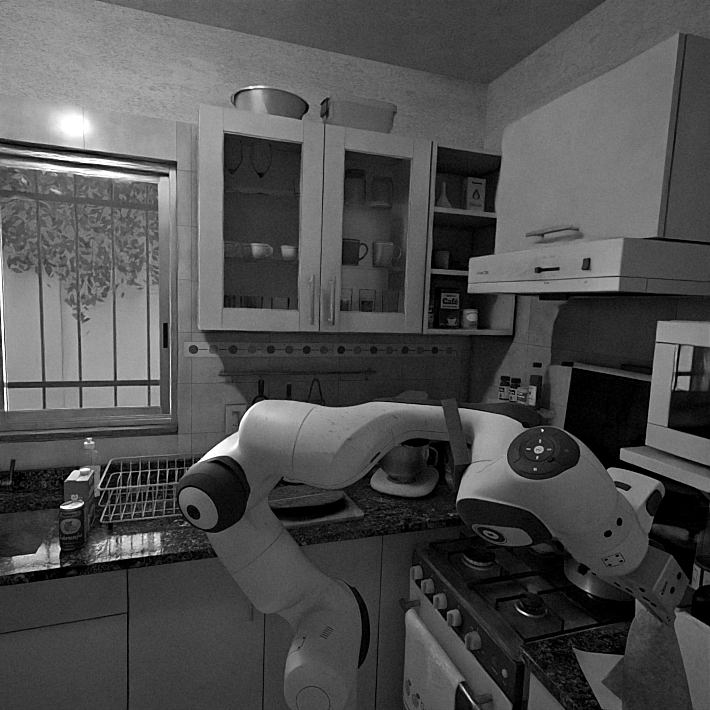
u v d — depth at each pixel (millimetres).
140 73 1753
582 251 1106
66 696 1352
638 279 1028
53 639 1324
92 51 1700
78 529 1357
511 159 1492
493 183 2080
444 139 2157
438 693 1256
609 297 1505
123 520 1500
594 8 1627
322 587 823
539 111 1375
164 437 1912
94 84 1712
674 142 1019
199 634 1451
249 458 687
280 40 1889
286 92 1626
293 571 778
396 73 2054
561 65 1768
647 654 667
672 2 1371
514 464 516
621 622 1218
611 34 1563
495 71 2072
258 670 1525
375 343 2154
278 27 1801
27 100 1652
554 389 1787
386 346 2170
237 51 1847
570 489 488
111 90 1731
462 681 1189
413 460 1795
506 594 1314
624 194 1109
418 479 1904
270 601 763
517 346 1986
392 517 1641
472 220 1988
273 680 1545
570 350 1713
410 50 1926
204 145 1536
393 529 1583
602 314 1582
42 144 1685
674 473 921
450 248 2198
